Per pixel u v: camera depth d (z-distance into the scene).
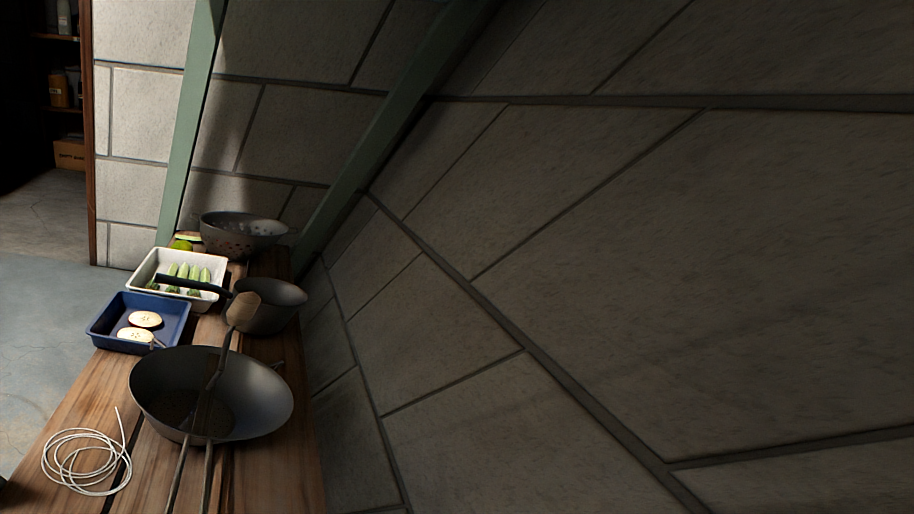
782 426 0.176
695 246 0.232
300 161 0.815
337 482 0.532
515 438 0.301
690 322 0.222
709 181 0.237
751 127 0.226
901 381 0.152
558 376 0.288
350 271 0.765
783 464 0.172
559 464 0.263
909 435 0.148
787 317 0.186
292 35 0.635
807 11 0.220
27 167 2.441
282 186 0.874
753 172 0.218
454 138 0.554
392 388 0.484
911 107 0.175
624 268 0.267
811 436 0.168
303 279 1.093
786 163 0.206
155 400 0.433
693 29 0.279
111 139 0.864
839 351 0.168
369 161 0.699
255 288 0.597
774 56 0.228
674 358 0.223
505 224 0.394
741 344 0.198
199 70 0.630
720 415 0.197
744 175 0.221
